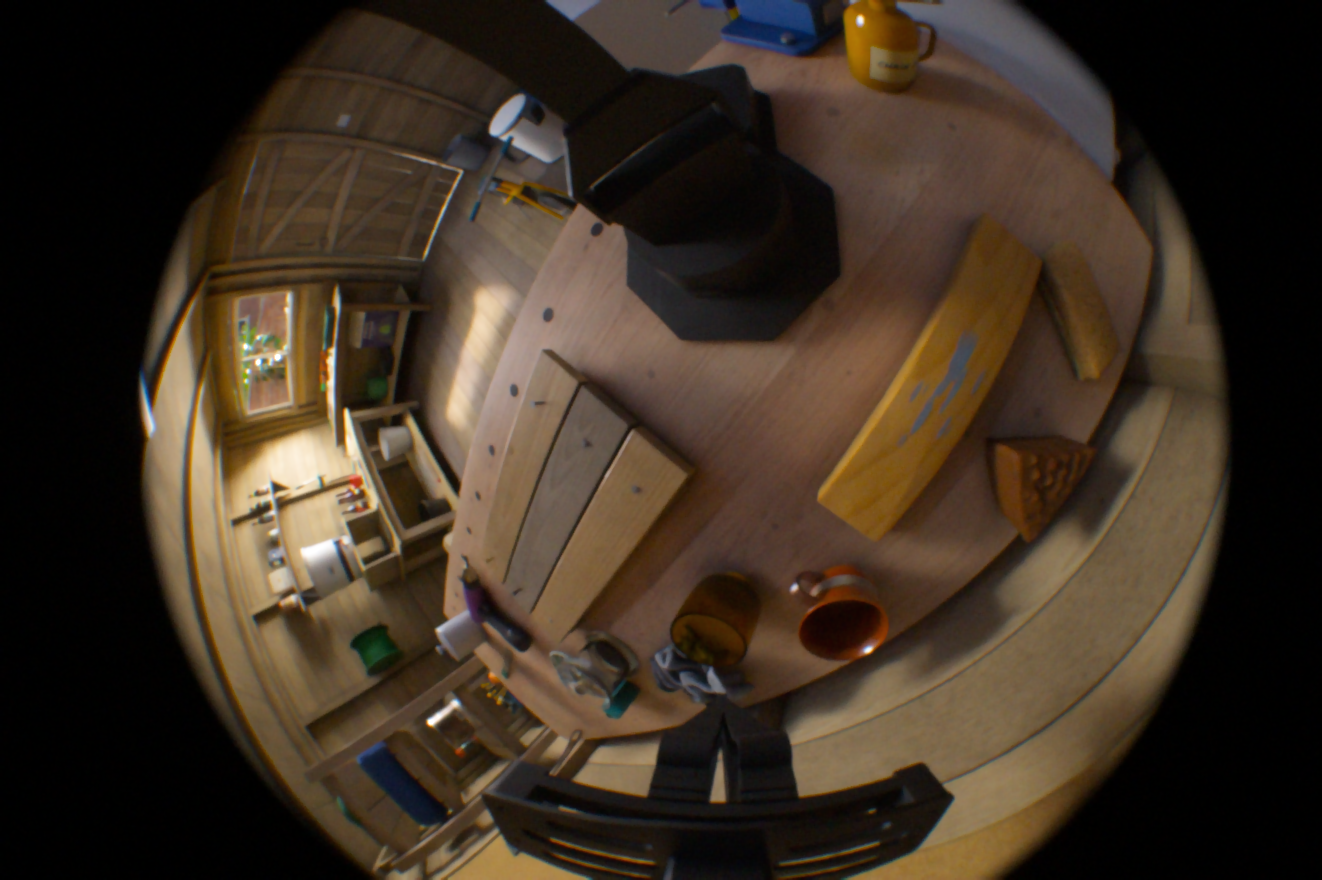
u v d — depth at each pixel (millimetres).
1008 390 191
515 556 432
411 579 1709
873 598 216
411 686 1137
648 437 303
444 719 629
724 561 335
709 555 341
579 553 367
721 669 372
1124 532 78
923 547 248
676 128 131
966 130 134
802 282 243
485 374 1773
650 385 328
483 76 1005
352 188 936
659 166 141
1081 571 117
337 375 1487
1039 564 179
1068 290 116
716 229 193
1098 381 131
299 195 553
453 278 1797
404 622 1438
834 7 93
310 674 588
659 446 301
